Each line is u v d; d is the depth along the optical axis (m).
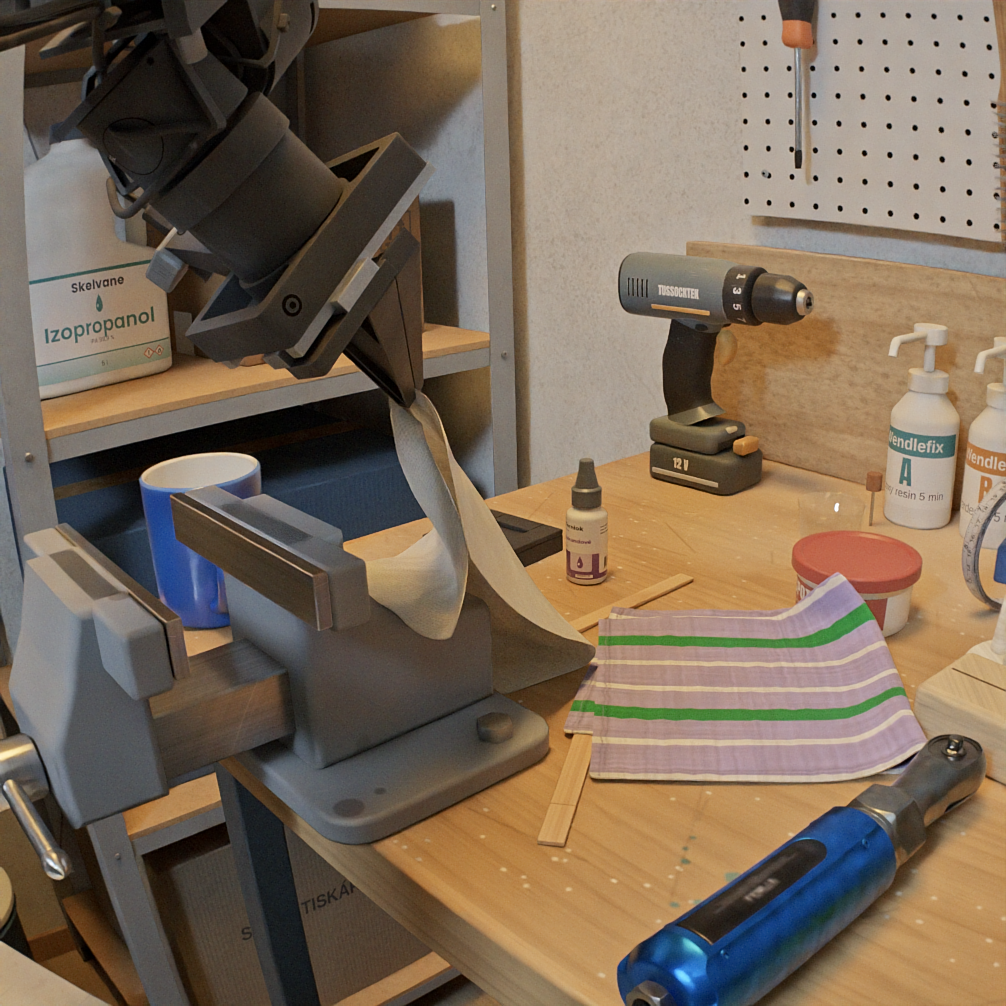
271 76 0.377
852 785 0.451
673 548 0.745
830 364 0.870
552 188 1.108
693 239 0.980
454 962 0.398
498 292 1.127
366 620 0.412
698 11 0.893
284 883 0.742
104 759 0.379
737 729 0.497
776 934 0.309
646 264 0.855
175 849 1.083
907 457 0.752
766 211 0.879
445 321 1.311
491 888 0.396
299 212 0.364
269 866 0.728
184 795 1.039
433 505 0.473
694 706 0.521
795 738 0.485
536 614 0.509
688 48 0.916
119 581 0.387
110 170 0.357
